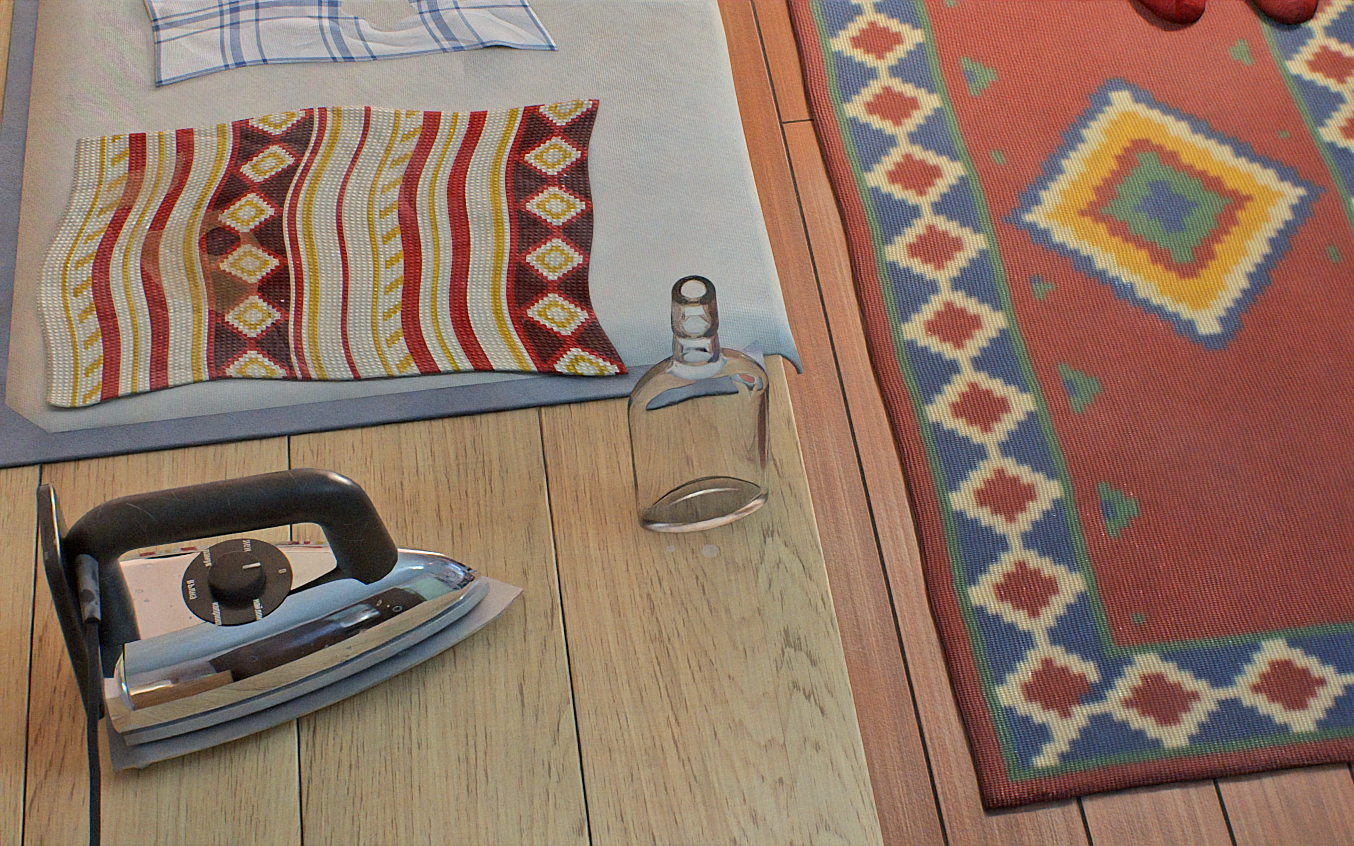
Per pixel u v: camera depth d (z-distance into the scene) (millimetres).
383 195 1808
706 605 1559
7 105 1899
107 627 1462
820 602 1558
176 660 1458
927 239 2895
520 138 1843
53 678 1538
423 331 1715
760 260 1753
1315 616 2512
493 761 1487
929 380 2747
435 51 1913
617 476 1632
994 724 2440
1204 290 2825
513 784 1475
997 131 3015
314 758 1492
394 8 1951
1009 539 2594
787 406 1668
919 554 2592
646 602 1563
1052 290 2833
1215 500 2619
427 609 1510
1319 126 3004
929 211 2926
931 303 2826
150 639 1460
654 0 1946
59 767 1493
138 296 1748
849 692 1511
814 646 1535
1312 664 2472
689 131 1843
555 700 1515
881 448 2690
